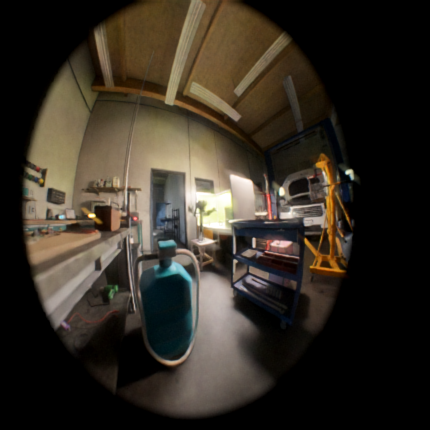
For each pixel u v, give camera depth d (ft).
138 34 3.579
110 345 0.922
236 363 1.120
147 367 1.115
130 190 7.847
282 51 3.294
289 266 1.829
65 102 2.843
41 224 1.748
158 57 5.738
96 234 1.233
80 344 0.628
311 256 3.482
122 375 0.795
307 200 6.773
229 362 1.186
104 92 6.848
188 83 8.063
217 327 2.165
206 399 0.612
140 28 3.225
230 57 5.621
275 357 0.867
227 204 9.054
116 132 7.598
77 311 1.171
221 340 1.754
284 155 17.396
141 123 8.842
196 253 8.824
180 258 7.860
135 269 1.364
